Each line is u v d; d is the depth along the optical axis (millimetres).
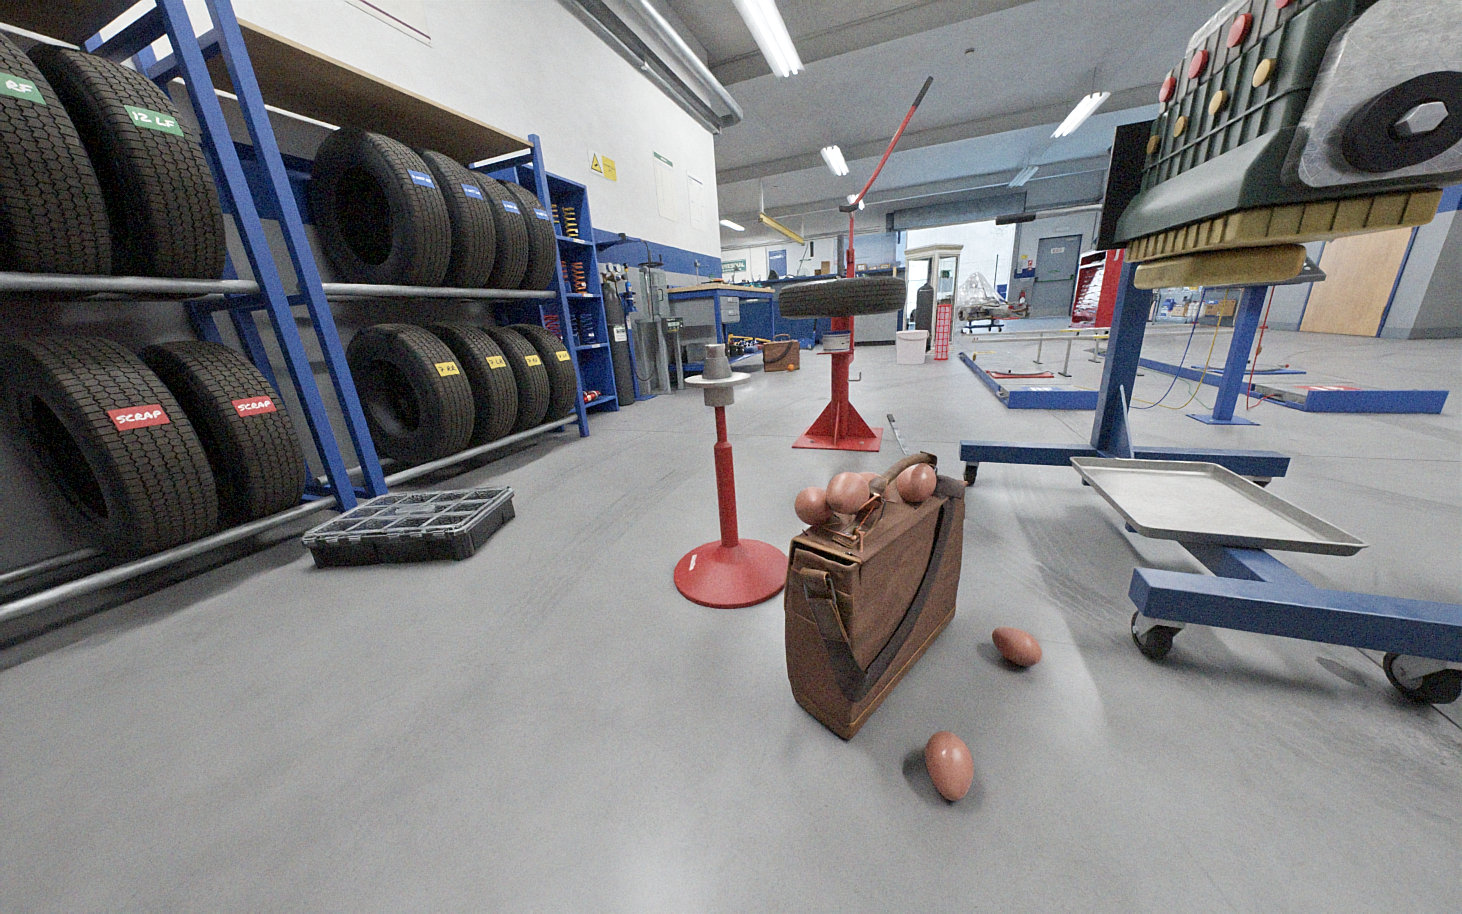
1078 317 6308
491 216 1813
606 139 3370
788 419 2638
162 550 1128
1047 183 11146
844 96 6146
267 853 563
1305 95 614
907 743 648
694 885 502
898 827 545
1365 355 3413
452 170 1707
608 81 3361
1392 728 622
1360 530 1105
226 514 1292
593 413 3213
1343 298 4645
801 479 1688
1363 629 627
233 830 593
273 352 1648
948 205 11711
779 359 4777
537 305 2499
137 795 649
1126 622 853
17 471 1180
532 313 2529
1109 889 475
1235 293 6192
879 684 685
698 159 4820
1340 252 4701
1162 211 864
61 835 601
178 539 1127
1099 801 558
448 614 1019
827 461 1867
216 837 586
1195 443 1783
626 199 3639
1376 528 1108
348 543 1220
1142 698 693
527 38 2650
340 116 1706
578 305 3079
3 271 945
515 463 2137
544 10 2760
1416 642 611
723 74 5164
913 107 2148
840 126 7154
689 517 1431
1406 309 4061
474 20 2331
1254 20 701
